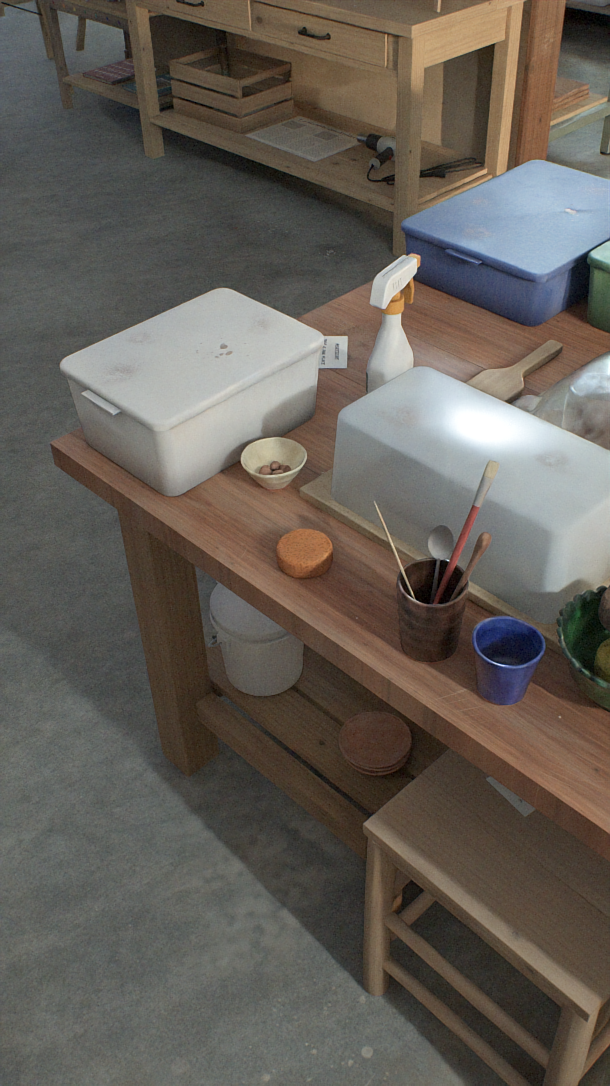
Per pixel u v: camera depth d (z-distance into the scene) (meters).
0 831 1.902
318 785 1.741
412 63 3.203
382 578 1.275
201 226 3.868
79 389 1.414
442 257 1.781
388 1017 1.630
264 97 4.115
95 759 2.021
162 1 3.875
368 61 3.320
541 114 3.707
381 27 3.183
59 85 4.833
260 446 1.427
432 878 1.321
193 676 1.840
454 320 1.755
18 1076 1.574
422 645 1.143
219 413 1.375
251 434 1.448
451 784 1.429
